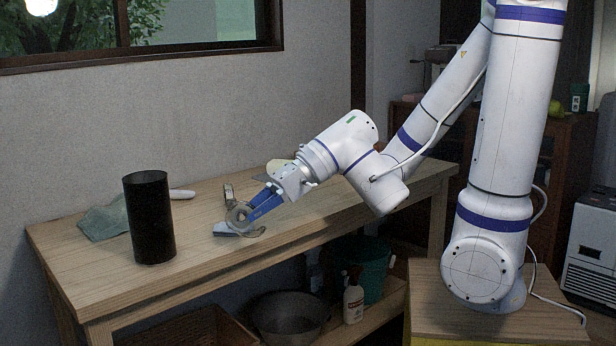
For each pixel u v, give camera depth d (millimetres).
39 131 1214
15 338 1268
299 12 1742
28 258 1258
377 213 1063
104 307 876
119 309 940
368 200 1062
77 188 1319
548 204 1687
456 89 1021
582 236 1638
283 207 1332
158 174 1033
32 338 1304
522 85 801
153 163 1471
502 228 882
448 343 1045
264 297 1748
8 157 1171
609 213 1545
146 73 1391
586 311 1646
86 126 1301
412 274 1309
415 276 1297
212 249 1080
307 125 1894
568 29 3340
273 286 1955
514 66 799
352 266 1674
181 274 985
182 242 1120
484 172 887
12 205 1201
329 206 1329
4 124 1147
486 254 897
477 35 971
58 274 967
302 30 1770
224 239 1132
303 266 2056
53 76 1209
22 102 1168
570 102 1764
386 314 1771
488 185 885
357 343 1964
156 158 1475
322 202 1362
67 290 903
